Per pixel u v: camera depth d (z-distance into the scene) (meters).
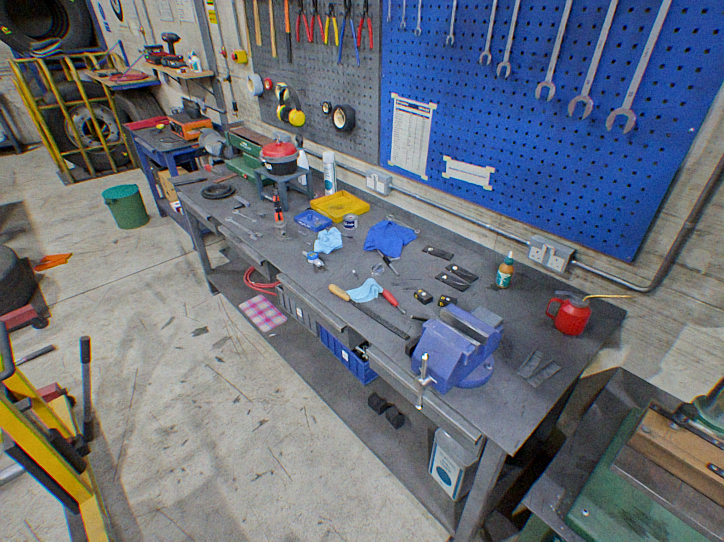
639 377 1.336
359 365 1.919
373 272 1.523
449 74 1.389
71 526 1.514
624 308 1.286
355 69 1.727
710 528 0.724
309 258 1.593
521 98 1.233
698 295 1.109
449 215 1.696
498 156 1.376
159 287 2.940
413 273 1.541
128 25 3.825
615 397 1.272
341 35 1.665
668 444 0.800
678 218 1.070
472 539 1.567
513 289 1.452
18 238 3.558
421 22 1.388
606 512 0.952
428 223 1.801
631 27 0.961
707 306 1.105
